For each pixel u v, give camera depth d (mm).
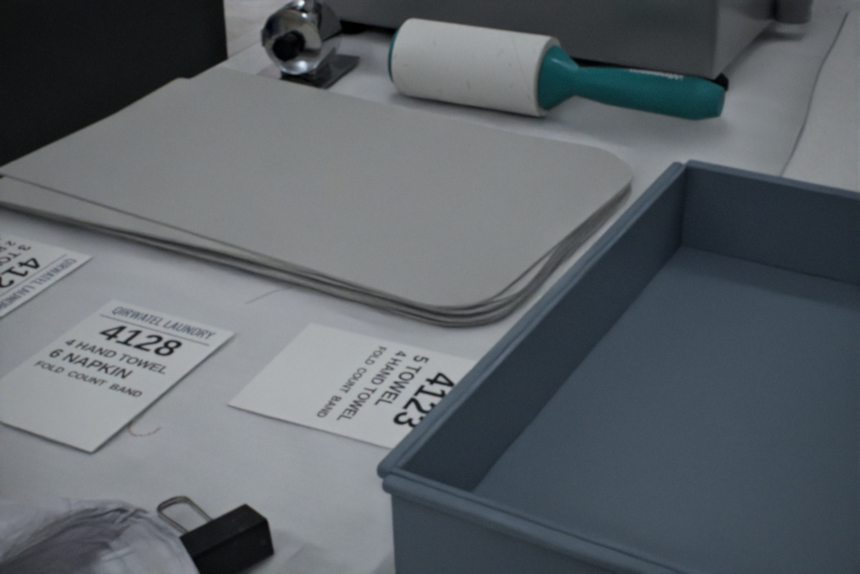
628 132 834
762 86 897
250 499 525
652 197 636
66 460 550
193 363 608
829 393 571
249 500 524
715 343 608
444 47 849
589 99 834
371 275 651
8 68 1340
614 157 765
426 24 865
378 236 686
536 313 546
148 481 537
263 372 601
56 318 650
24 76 1350
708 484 519
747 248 672
